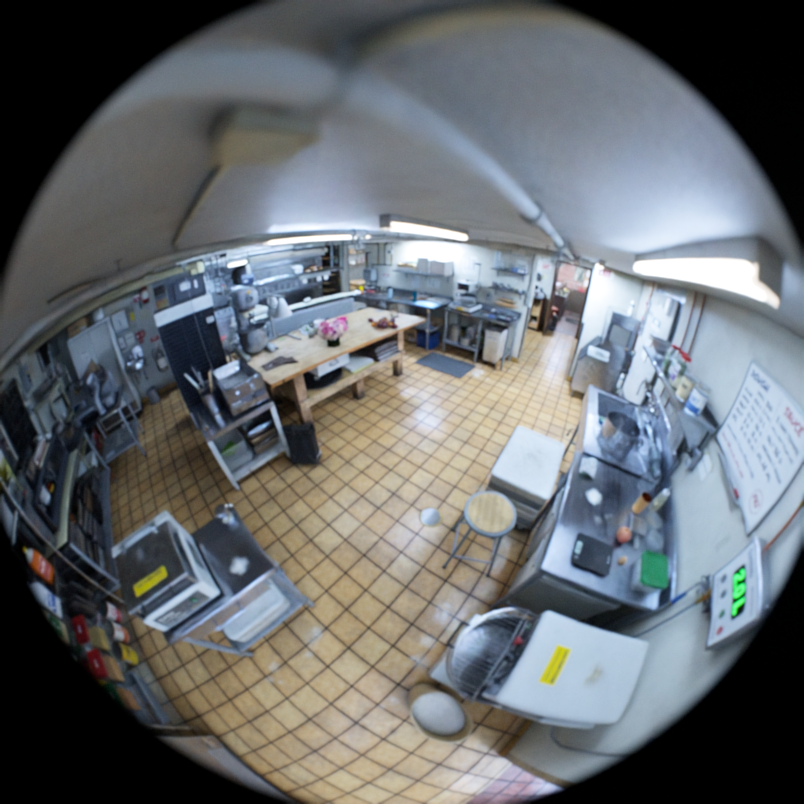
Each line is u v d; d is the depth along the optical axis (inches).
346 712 25.93
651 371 68.95
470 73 3.46
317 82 2.18
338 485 87.42
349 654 40.46
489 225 52.49
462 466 96.41
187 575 20.86
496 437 110.52
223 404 80.35
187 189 9.83
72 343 55.73
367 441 107.62
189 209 14.45
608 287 114.60
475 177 8.82
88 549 23.33
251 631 33.99
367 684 33.68
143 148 2.72
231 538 35.80
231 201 17.24
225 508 37.37
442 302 175.93
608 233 25.32
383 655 41.04
